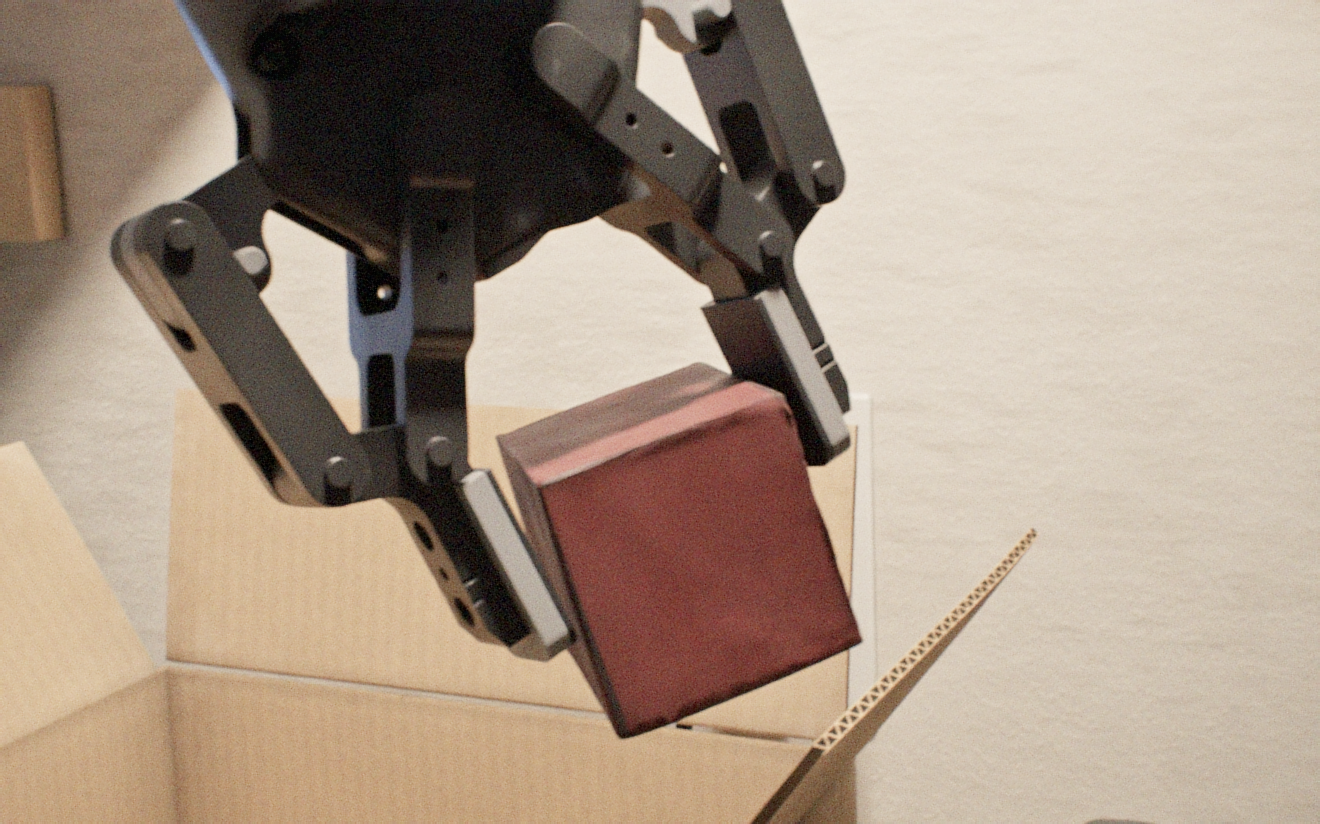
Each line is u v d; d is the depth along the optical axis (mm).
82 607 773
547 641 353
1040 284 713
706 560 360
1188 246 686
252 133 336
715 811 696
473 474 350
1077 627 730
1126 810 735
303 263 861
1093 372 710
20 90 890
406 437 341
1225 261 682
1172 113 681
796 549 363
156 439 918
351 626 753
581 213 361
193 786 797
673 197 364
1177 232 687
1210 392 692
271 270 338
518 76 353
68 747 742
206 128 871
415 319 337
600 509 355
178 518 787
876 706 484
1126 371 704
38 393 946
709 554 360
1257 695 705
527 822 731
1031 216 709
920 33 716
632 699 358
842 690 670
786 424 360
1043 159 704
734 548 361
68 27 896
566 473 353
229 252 327
